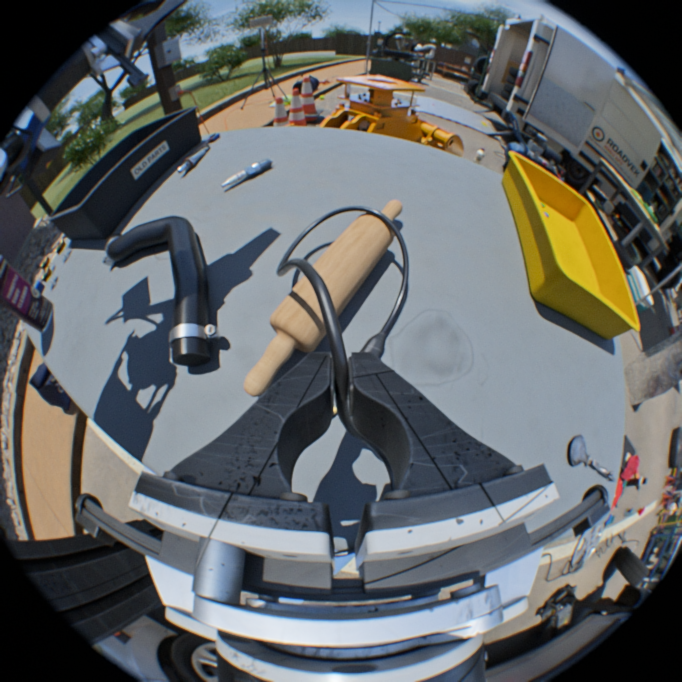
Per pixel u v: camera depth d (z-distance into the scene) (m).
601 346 0.224
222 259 0.238
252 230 0.253
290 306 0.174
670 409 0.848
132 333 0.205
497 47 1.027
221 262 0.237
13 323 0.653
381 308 0.223
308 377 0.085
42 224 1.270
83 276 0.233
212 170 0.308
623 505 0.611
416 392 0.078
